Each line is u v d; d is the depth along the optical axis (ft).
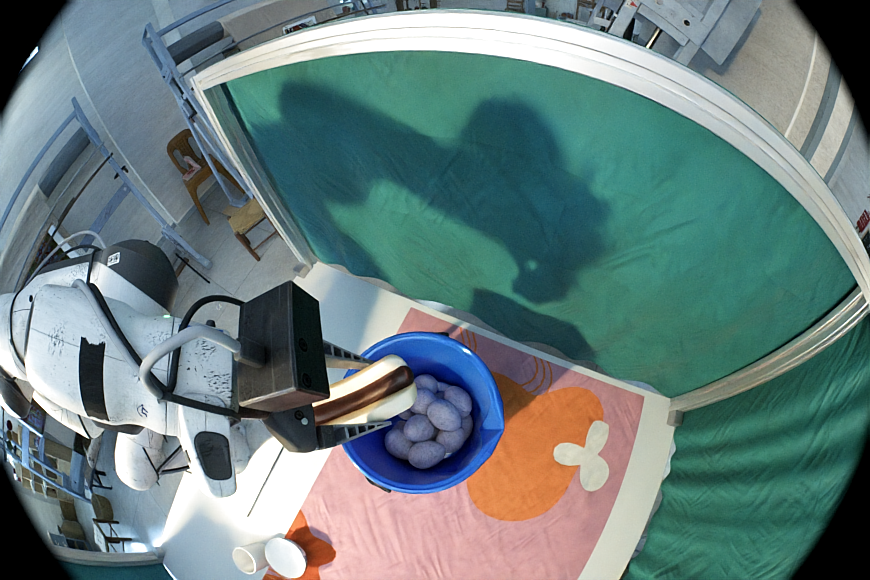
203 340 0.486
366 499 1.822
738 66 1.186
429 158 1.281
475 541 1.590
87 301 0.271
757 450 0.715
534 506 1.692
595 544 1.407
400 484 1.195
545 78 0.744
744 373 1.071
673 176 0.755
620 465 1.739
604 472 1.738
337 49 0.749
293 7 5.024
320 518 1.724
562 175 1.018
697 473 1.226
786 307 0.658
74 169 2.960
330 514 1.747
